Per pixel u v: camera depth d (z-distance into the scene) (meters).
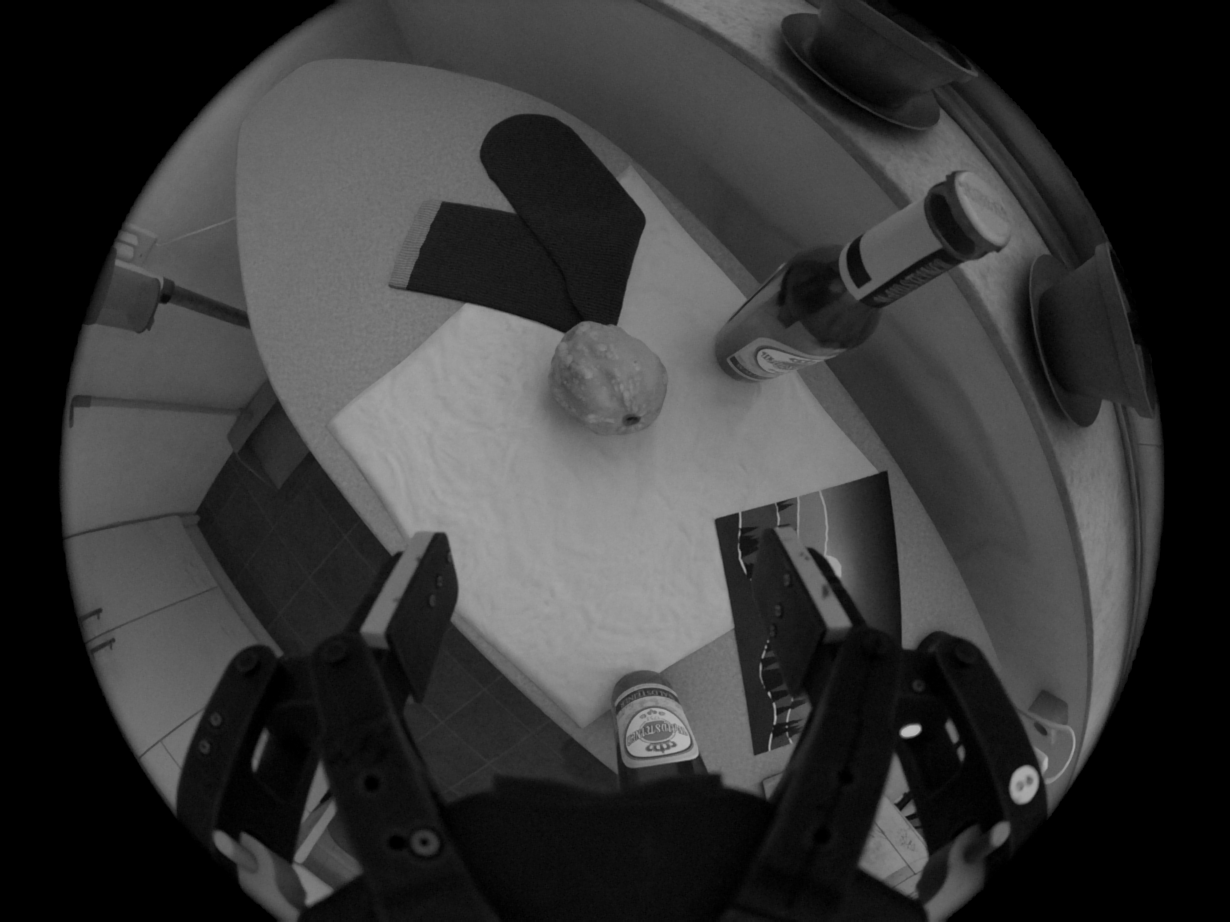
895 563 0.318
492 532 0.304
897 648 0.067
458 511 0.303
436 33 0.412
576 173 0.289
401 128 0.282
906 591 0.320
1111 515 0.209
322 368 0.293
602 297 0.290
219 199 0.485
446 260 0.290
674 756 0.204
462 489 0.302
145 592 0.739
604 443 0.304
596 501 0.306
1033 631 0.357
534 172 0.288
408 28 0.430
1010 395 0.237
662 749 0.211
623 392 0.241
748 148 0.285
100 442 0.531
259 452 1.157
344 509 1.184
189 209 0.430
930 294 0.250
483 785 1.251
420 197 0.288
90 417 0.451
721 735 0.321
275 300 0.287
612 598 0.310
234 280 0.692
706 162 0.340
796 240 0.335
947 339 0.265
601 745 0.318
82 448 0.451
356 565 1.195
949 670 0.060
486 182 0.289
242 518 1.170
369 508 0.301
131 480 0.734
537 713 1.240
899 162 0.187
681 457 0.306
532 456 0.303
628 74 0.299
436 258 0.289
